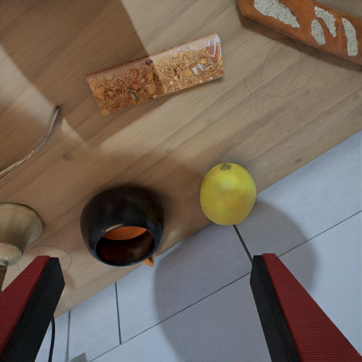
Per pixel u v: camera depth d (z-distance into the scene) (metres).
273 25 0.302
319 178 0.461
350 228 0.395
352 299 0.349
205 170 0.430
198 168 0.425
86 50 0.299
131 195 0.391
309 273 0.391
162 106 0.354
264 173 0.459
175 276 0.505
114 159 0.385
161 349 0.445
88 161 0.379
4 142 0.340
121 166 0.394
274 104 0.386
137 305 0.515
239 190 0.378
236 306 0.419
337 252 0.387
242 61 0.341
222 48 0.327
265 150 0.431
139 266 0.536
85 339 0.536
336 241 0.395
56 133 0.347
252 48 0.334
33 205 0.403
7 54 0.286
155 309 0.490
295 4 0.290
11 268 0.469
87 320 0.559
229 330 0.406
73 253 0.478
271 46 0.337
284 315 0.055
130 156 0.388
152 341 0.460
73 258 0.486
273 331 0.055
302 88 0.380
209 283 0.463
